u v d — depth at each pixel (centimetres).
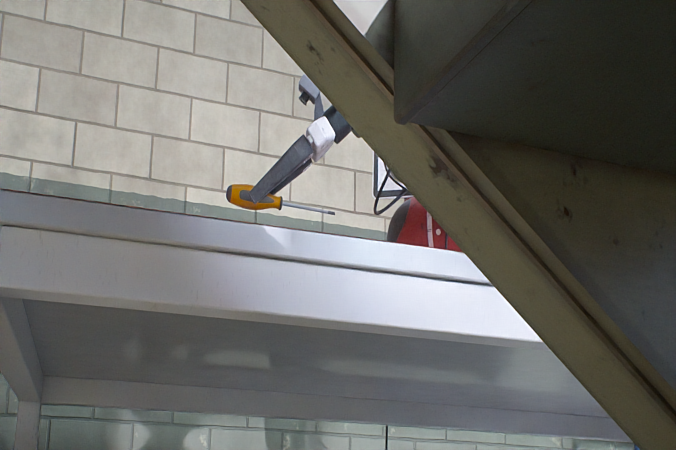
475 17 33.9
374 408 219.7
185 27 285.8
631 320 44.8
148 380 197.8
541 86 37.9
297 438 274.2
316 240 90.3
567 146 44.2
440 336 97.1
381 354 148.9
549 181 44.5
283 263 89.6
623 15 32.2
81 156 265.5
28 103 262.6
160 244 85.9
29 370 142.4
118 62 275.2
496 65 36.2
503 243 45.4
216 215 277.9
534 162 44.4
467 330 95.3
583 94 38.5
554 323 47.5
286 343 141.4
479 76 37.2
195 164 278.4
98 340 145.0
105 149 268.6
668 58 35.2
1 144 257.5
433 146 43.8
